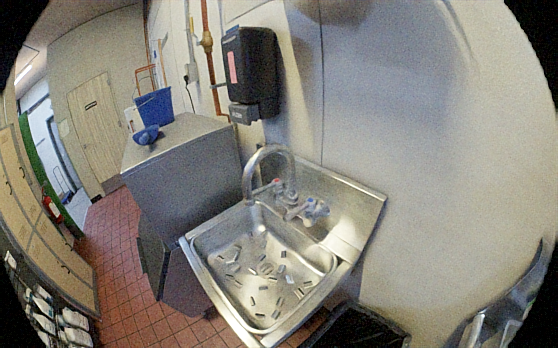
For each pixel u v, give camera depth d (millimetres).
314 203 403
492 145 116
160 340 676
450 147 183
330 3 207
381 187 323
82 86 1275
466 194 177
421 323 315
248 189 331
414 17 127
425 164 231
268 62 356
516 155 75
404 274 341
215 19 453
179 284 635
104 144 1951
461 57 106
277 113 449
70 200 2122
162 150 443
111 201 2047
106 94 1679
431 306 278
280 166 532
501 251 107
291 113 427
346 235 437
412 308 340
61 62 715
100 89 1561
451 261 221
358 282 509
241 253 590
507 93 61
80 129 1516
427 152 221
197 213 592
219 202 646
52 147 1585
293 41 313
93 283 844
